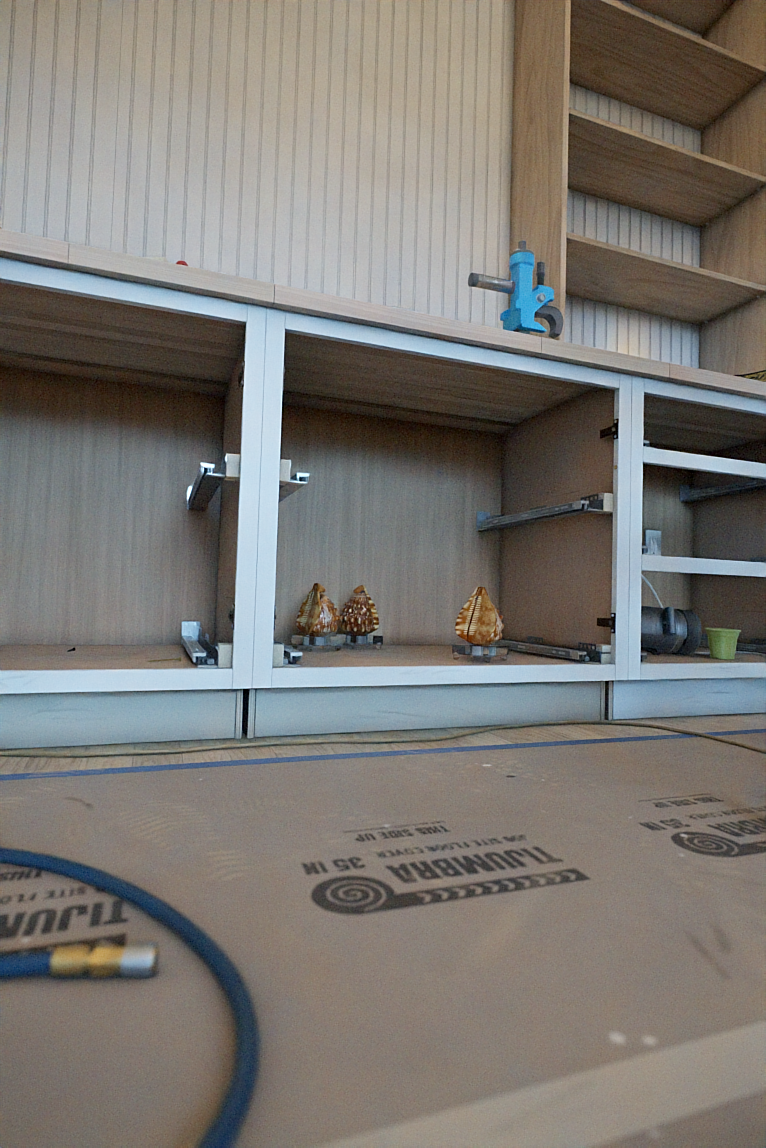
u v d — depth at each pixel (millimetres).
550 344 1481
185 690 1271
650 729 1532
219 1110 351
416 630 2013
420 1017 453
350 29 2005
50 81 1699
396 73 2056
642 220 2396
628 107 2389
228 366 1619
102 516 1704
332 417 1937
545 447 1904
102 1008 453
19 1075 388
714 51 2150
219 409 1820
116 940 541
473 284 1600
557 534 1828
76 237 1709
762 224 2233
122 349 1525
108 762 1097
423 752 1233
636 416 1595
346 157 1987
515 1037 435
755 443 2187
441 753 1231
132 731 1234
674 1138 356
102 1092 377
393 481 2001
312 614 1682
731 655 1809
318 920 584
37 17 1692
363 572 1957
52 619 1655
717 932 584
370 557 1967
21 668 1151
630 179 2220
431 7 2108
